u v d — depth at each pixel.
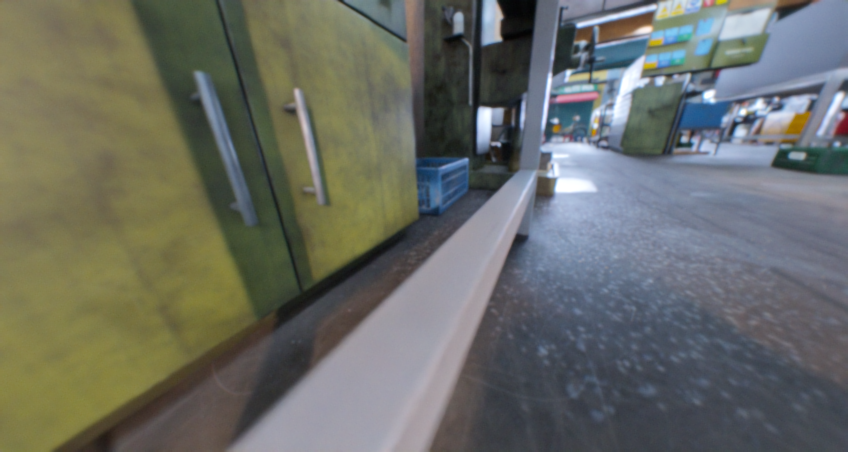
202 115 0.234
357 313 0.383
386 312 0.114
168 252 0.225
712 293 0.406
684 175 1.479
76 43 0.169
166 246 0.223
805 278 0.440
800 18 1.968
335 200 0.396
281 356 0.310
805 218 0.728
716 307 0.374
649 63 2.598
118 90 0.187
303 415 0.072
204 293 0.254
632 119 2.850
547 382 0.268
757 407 0.238
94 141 0.181
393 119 0.507
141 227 0.208
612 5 5.281
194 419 0.242
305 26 0.313
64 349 0.181
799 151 1.515
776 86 2.112
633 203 0.930
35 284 0.167
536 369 0.283
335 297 0.423
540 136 0.529
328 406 0.074
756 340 0.314
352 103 0.401
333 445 0.065
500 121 3.759
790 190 1.057
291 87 0.307
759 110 4.362
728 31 2.261
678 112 2.620
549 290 0.426
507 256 0.550
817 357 0.288
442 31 1.195
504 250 0.223
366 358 0.090
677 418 0.231
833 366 0.277
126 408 0.244
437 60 1.257
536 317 0.364
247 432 0.230
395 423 0.069
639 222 0.733
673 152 2.778
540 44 0.476
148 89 0.201
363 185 0.452
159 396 0.265
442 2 1.151
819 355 0.291
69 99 0.169
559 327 0.344
